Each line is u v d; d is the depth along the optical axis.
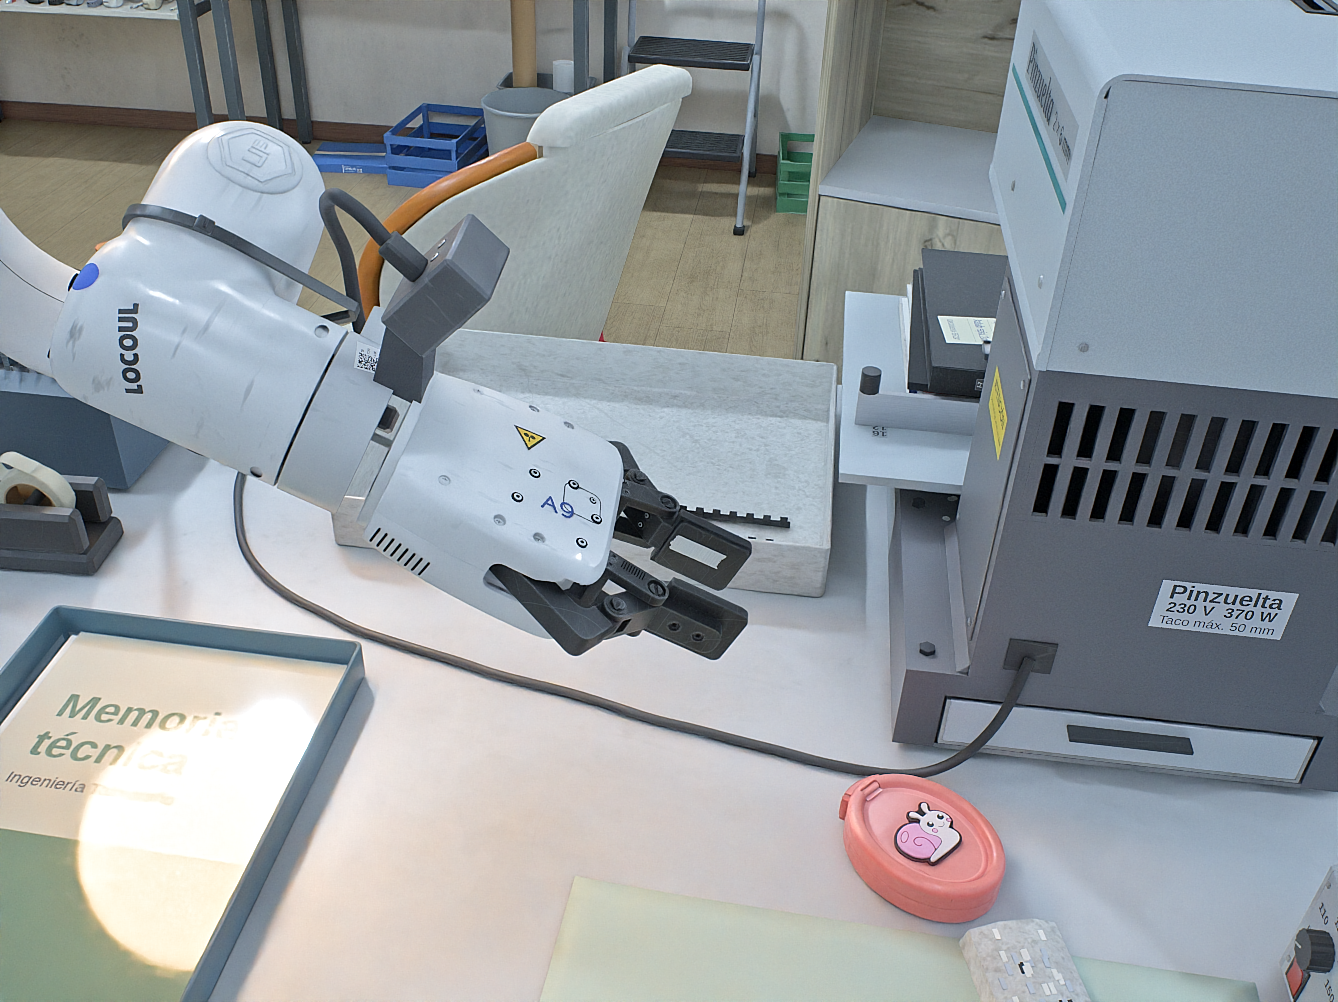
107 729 0.816
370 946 0.701
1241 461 0.716
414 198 1.470
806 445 1.153
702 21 4.060
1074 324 0.648
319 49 4.281
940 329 1.014
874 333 1.112
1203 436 0.676
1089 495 0.707
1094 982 0.696
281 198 0.538
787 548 0.949
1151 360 0.653
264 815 0.762
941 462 0.938
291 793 0.760
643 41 3.942
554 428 0.568
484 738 0.838
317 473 0.507
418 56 4.250
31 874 0.717
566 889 0.738
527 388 1.223
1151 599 0.742
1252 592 0.729
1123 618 0.753
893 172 1.935
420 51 4.239
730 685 0.889
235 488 1.059
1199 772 0.816
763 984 0.689
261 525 1.027
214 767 0.792
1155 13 0.678
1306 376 0.646
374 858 0.752
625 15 4.082
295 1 4.157
